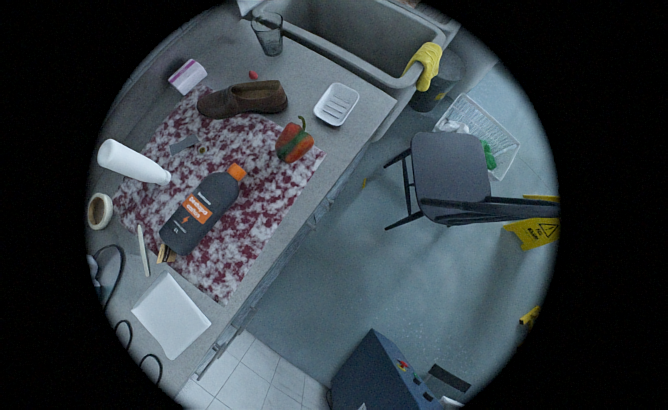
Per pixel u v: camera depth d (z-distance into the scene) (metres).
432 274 1.353
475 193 0.966
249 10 0.586
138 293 0.464
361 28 0.739
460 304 1.327
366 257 1.366
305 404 0.983
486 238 1.387
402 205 1.413
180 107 0.529
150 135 0.519
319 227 1.390
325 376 1.263
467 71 1.222
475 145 0.999
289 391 1.011
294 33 0.566
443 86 1.194
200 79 0.534
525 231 1.270
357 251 1.371
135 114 0.502
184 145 0.513
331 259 1.363
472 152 0.994
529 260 1.366
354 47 0.845
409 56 0.729
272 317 1.312
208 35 0.526
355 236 1.384
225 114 0.511
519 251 1.375
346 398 0.946
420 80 0.595
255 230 0.487
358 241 1.379
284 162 0.509
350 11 0.691
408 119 1.499
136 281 0.468
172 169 0.505
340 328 1.306
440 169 0.980
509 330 1.297
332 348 1.289
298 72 0.544
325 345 1.291
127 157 0.354
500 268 1.359
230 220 0.489
